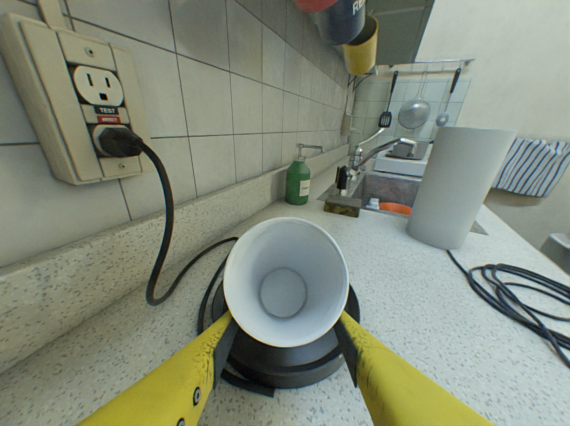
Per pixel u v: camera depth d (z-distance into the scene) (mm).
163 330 224
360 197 1002
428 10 523
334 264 126
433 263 363
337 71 938
